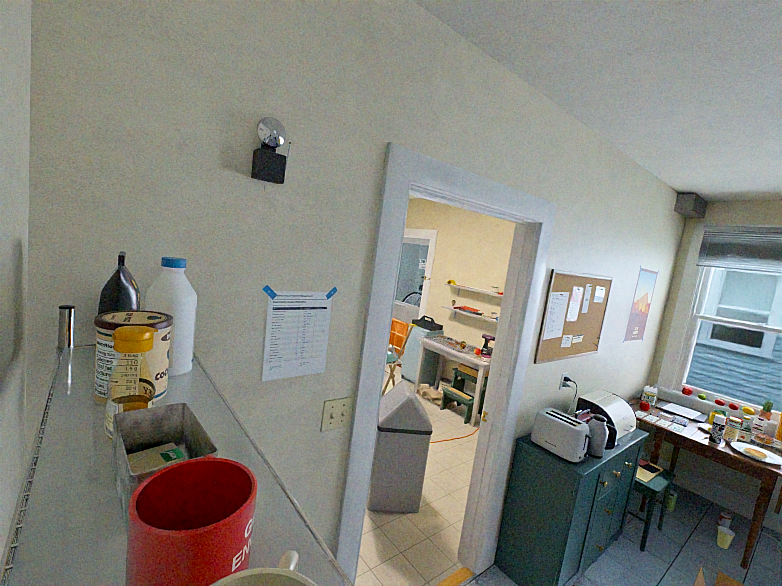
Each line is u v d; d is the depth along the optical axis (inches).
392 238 51.08
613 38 49.26
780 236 115.63
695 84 57.60
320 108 42.19
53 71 28.50
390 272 51.96
